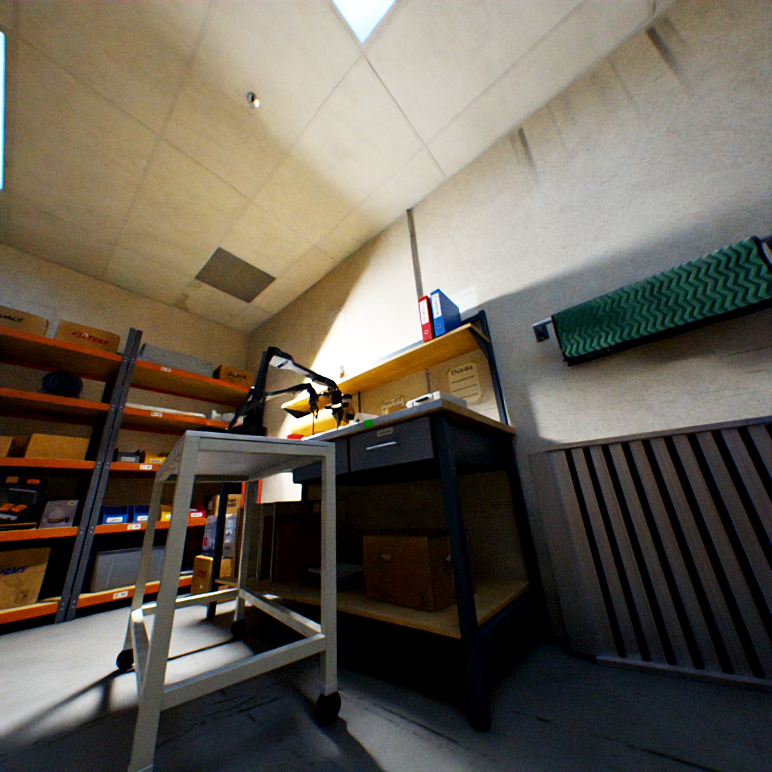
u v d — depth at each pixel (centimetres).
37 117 183.2
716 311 110.2
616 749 71.1
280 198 239.6
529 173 188.3
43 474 243.0
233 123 192.1
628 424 129.9
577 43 167.5
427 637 136.9
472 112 194.2
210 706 97.3
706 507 104.4
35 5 143.9
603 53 172.0
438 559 113.5
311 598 132.5
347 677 108.8
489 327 182.8
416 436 111.3
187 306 354.6
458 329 162.4
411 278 235.5
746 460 102.4
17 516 196.7
